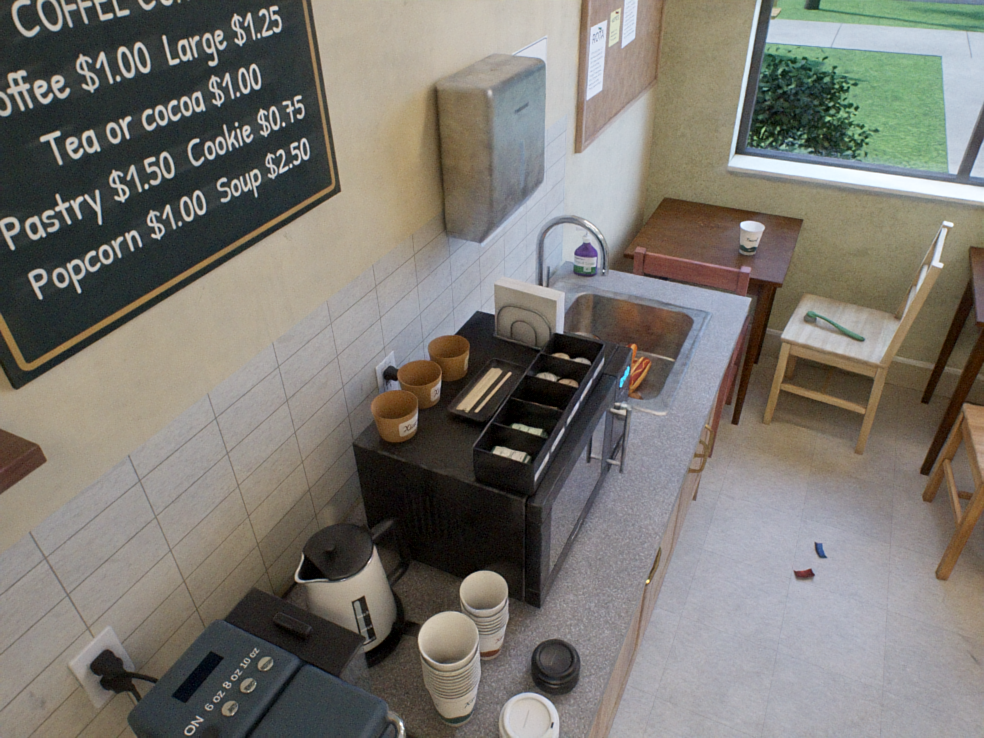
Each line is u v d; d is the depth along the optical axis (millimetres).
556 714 1124
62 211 809
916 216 2919
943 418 2716
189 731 883
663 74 3044
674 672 2208
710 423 2489
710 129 3083
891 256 3046
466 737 1154
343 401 1445
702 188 3238
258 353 1179
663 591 2446
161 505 1065
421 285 1621
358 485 1582
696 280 2544
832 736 2043
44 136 771
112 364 928
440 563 1388
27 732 947
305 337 1282
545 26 1889
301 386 1306
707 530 2658
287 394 1275
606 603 1352
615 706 1895
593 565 1423
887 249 3037
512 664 1255
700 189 3245
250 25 988
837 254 3139
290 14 1050
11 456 650
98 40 799
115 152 850
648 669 2217
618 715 2103
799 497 2782
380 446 1287
